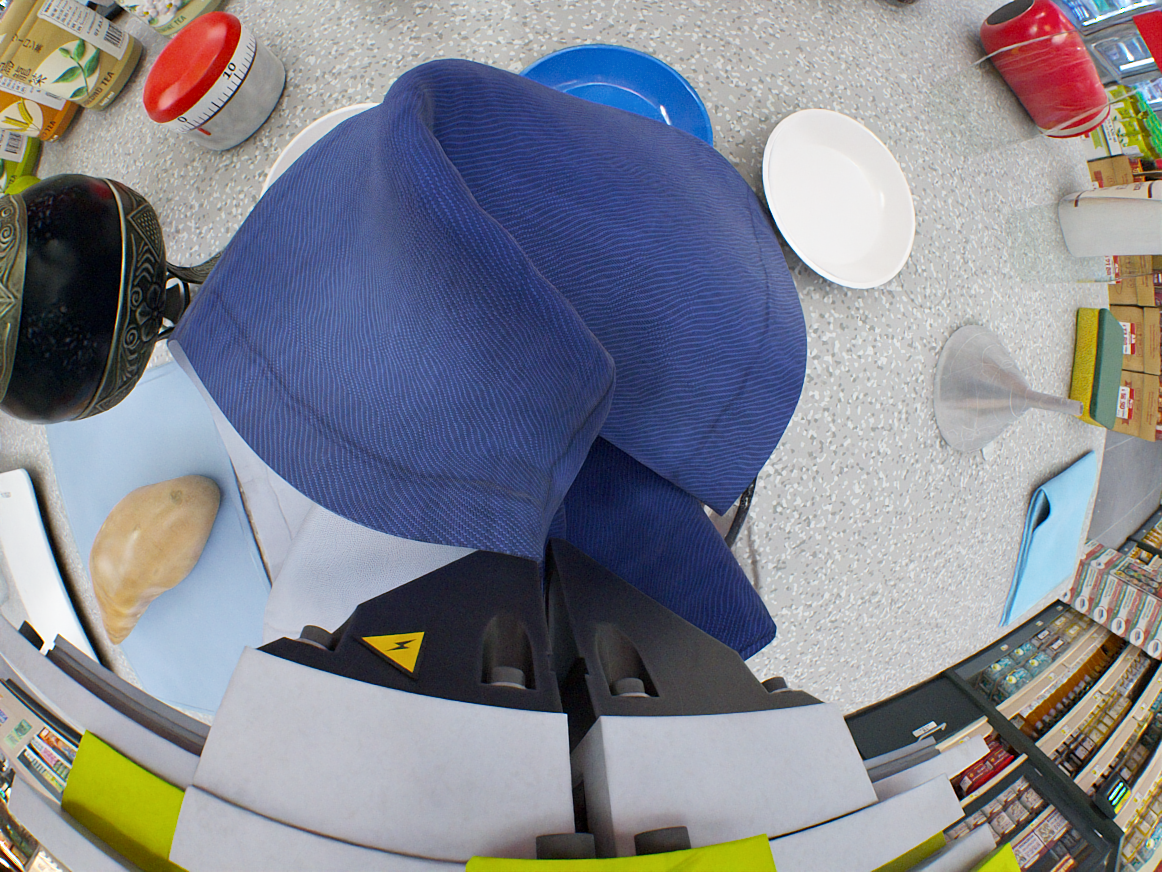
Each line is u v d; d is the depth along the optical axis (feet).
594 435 0.423
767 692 0.206
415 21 0.485
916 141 0.596
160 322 0.319
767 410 0.426
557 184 0.369
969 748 0.196
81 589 0.593
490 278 0.285
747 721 0.176
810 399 0.668
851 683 0.813
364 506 0.319
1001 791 2.440
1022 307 0.684
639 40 0.531
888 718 4.297
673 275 0.393
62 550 0.567
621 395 0.462
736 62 0.549
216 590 0.627
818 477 0.696
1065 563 0.845
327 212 0.379
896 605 0.780
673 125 0.542
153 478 0.573
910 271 0.644
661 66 0.482
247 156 0.499
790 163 0.570
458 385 0.375
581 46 0.465
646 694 0.191
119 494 0.567
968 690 4.119
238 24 0.305
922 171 0.609
